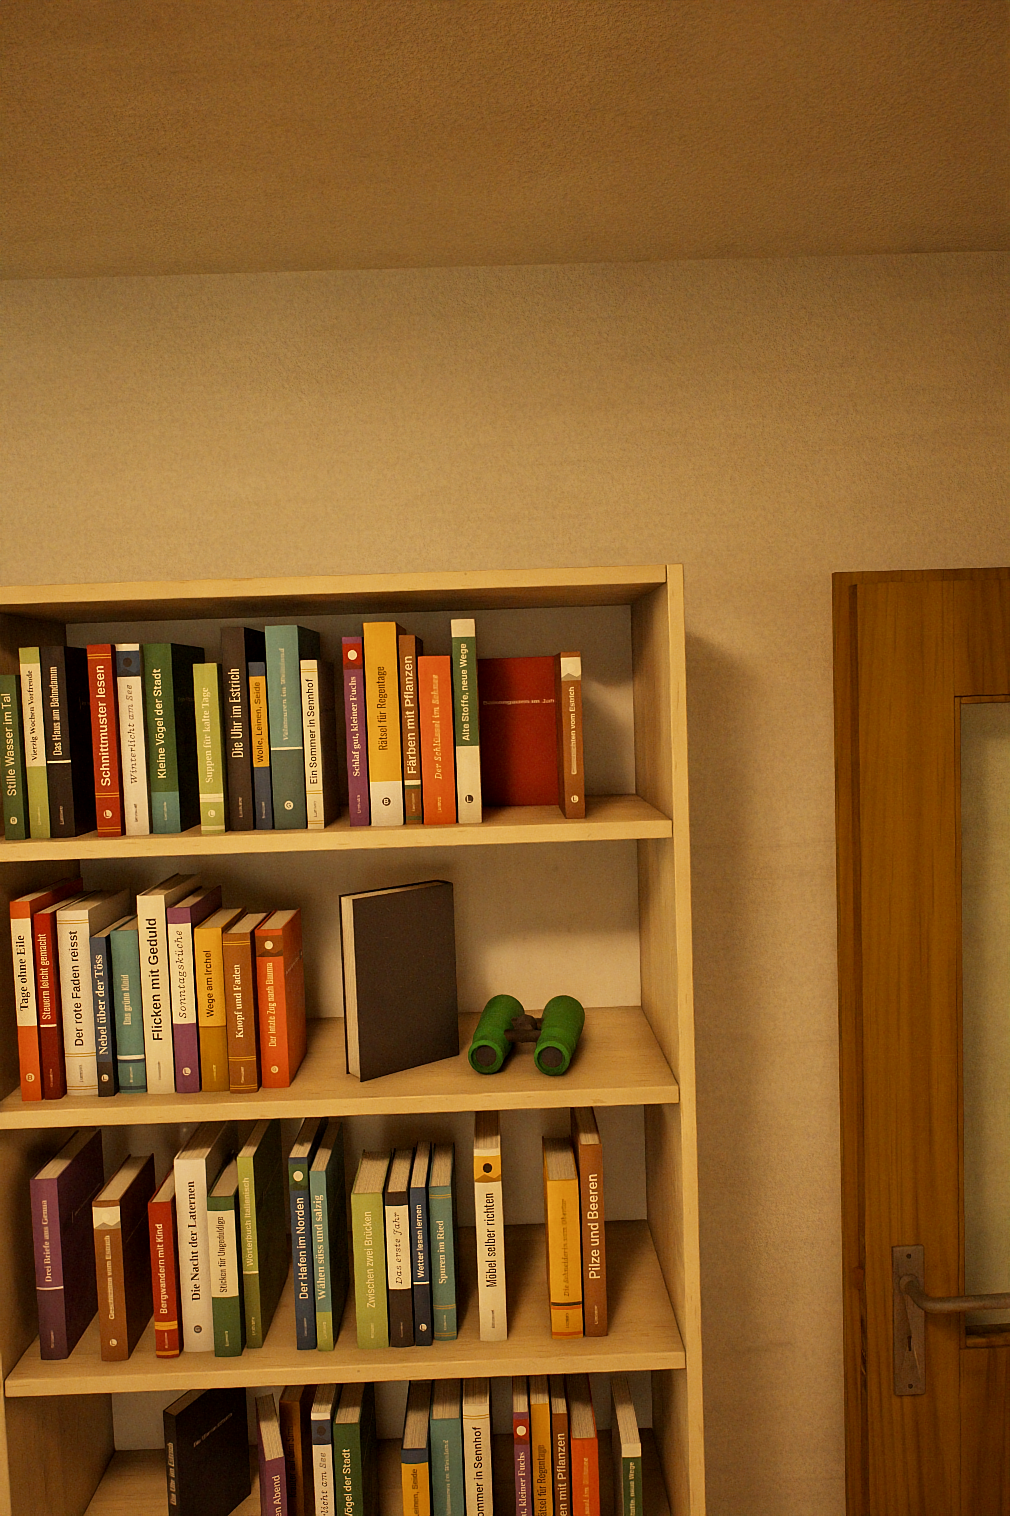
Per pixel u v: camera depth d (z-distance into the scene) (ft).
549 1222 3.970
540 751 4.363
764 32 3.067
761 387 4.731
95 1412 4.691
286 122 3.459
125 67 3.130
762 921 4.879
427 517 4.744
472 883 4.769
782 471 4.755
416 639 3.944
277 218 4.149
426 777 3.859
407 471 4.731
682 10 2.954
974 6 2.981
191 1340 3.991
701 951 4.883
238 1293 3.947
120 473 4.713
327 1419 4.014
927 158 3.846
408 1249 3.959
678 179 3.941
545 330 4.702
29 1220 4.112
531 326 4.700
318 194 3.962
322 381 4.701
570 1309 3.985
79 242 4.303
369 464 4.726
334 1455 4.023
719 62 3.207
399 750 3.871
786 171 3.908
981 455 4.763
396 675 3.854
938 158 3.849
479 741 4.084
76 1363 3.947
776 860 4.862
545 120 3.501
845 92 3.395
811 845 4.861
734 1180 4.952
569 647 4.711
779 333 4.717
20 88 3.218
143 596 3.694
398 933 4.049
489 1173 3.955
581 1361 3.887
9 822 3.832
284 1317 4.195
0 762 4.004
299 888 4.759
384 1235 3.972
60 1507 4.300
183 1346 4.023
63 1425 4.355
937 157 3.841
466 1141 4.841
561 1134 4.846
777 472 4.755
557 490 4.745
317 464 4.723
